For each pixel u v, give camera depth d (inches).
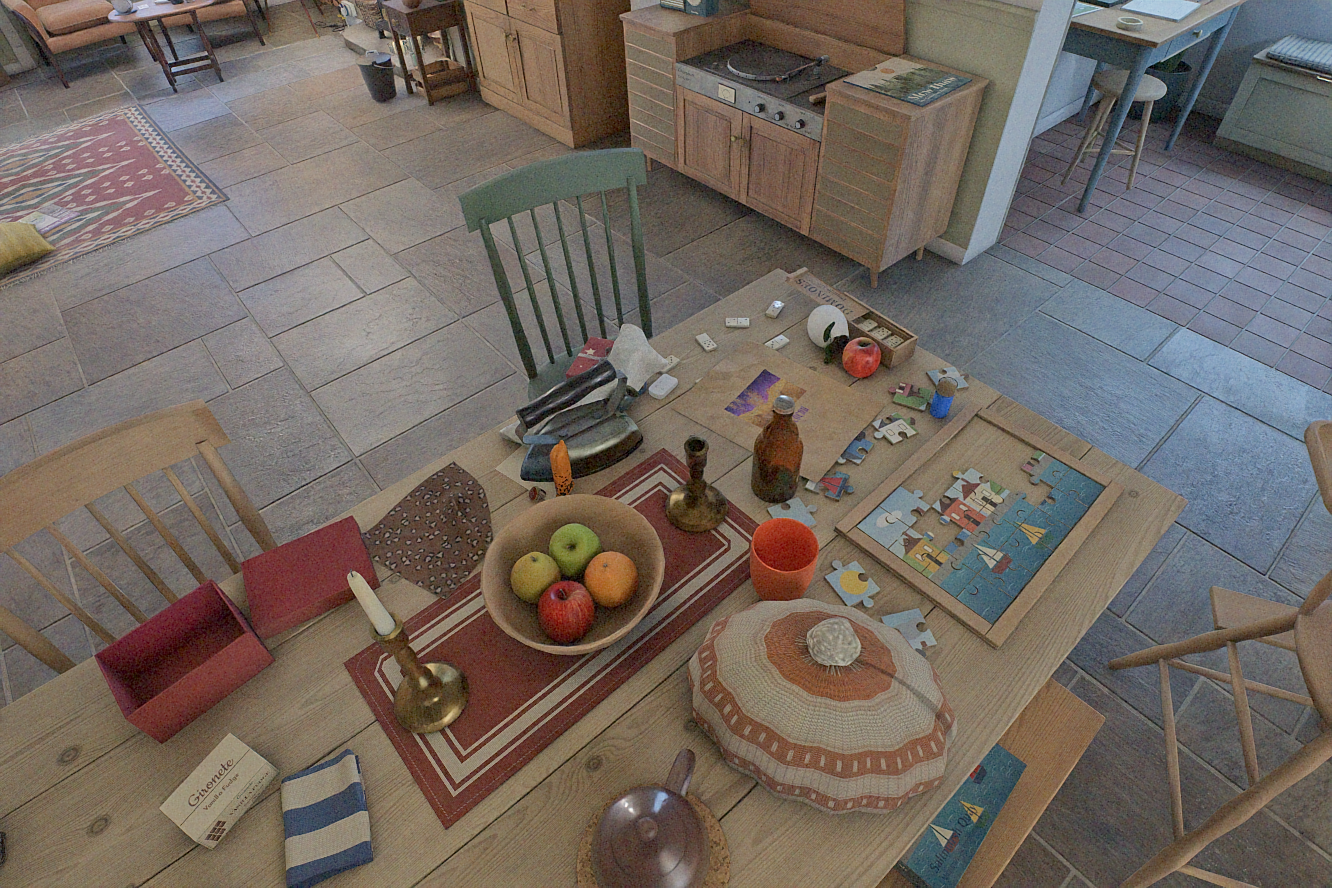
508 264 118.44
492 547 38.65
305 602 39.26
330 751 34.75
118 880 30.82
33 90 189.57
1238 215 123.03
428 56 183.34
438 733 35.14
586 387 44.10
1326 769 59.70
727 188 121.26
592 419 47.22
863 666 29.18
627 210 129.44
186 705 35.04
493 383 98.04
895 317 105.32
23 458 91.07
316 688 37.00
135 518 83.54
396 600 40.55
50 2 190.13
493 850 31.49
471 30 155.99
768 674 29.67
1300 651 44.83
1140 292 107.99
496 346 103.57
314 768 33.49
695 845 27.78
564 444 43.03
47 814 32.79
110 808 32.97
